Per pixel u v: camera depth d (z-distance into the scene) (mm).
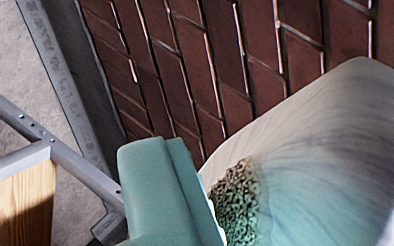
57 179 1915
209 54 1257
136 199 142
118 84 1614
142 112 1619
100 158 1954
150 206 138
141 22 1346
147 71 1473
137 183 145
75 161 1378
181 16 1246
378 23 917
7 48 1597
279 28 1073
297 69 1101
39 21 1602
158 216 134
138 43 1413
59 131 1831
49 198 1474
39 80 1703
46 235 1526
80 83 1734
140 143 155
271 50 1115
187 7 1202
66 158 1382
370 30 929
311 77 1089
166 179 143
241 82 1241
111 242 2126
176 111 1494
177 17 1250
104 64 1593
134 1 1311
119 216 2141
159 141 154
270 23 1071
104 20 1458
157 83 1470
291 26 1044
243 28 1140
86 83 1713
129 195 146
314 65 1064
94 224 2112
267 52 1127
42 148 1393
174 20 1271
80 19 1507
